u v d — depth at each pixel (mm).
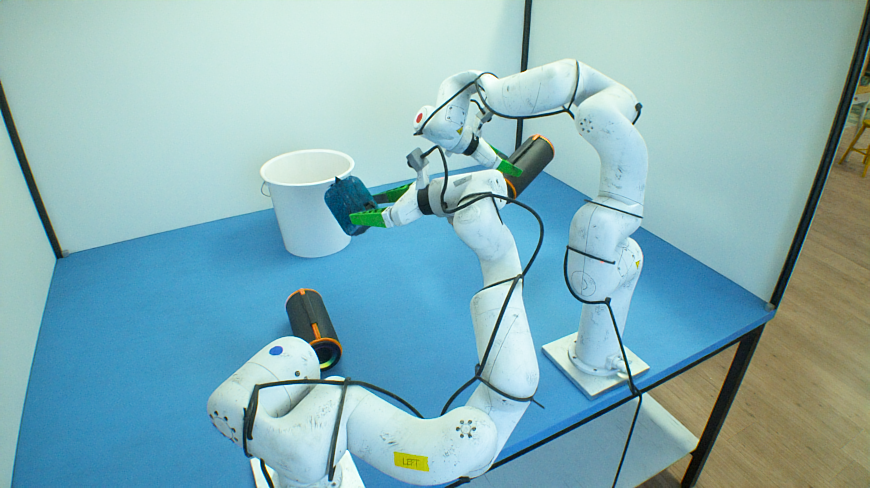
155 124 1558
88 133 1473
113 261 1555
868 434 1933
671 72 1489
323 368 1151
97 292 1413
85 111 1443
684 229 1586
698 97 1428
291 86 1710
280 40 1627
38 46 1308
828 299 2744
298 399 751
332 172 1672
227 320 1317
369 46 1774
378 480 925
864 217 3606
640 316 1334
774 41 1189
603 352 1113
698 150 1472
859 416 2019
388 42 1799
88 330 1269
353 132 1889
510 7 1962
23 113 1360
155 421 1027
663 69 1512
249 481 915
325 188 1464
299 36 1649
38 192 1464
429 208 956
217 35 1531
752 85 1272
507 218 1802
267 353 745
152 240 1668
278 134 1761
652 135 1612
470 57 1978
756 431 1990
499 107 1023
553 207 1876
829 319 2592
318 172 1682
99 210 1584
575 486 1565
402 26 1797
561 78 941
